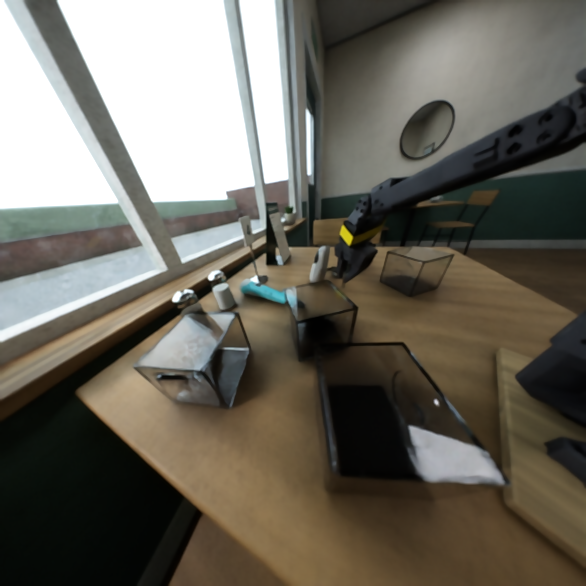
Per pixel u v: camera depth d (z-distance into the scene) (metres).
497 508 0.093
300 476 0.115
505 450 0.109
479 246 2.211
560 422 0.113
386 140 2.008
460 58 1.508
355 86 1.861
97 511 0.280
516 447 0.106
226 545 0.231
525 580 0.074
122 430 0.153
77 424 0.250
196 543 0.235
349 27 1.582
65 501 0.242
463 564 0.080
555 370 0.101
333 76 1.881
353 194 2.445
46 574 0.227
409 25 1.515
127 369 0.217
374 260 0.464
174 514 0.440
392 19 1.531
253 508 0.104
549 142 0.082
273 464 0.122
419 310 0.256
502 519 0.089
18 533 0.202
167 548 0.420
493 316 0.226
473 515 0.092
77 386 0.247
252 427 0.144
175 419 0.157
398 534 0.090
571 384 0.102
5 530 0.193
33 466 0.212
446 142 1.831
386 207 0.179
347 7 1.402
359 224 0.220
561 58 1.315
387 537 0.090
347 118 2.031
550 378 0.105
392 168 2.127
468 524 0.089
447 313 0.243
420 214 2.276
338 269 0.329
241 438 0.138
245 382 0.183
